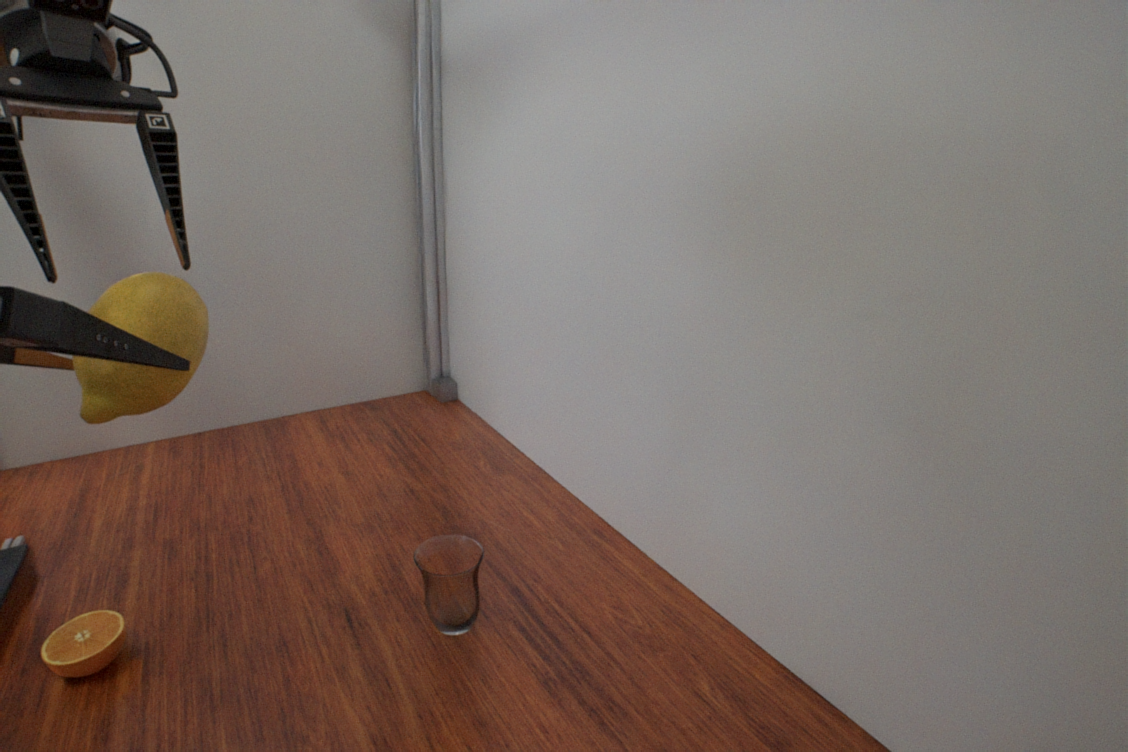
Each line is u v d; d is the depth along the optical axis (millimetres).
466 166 942
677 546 643
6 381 810
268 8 834
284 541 705
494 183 867
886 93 353
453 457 925
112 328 244
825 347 439
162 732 440
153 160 385
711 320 541
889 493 409
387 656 540
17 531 691
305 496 806
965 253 333
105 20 350
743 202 481
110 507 755
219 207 898
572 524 757
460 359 1107
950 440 363
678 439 612
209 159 867
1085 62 261
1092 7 255
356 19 904
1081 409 291
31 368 823
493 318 950
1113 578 288
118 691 474
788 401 480
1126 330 267
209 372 971
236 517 749
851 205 396
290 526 736
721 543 580
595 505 779
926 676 398
